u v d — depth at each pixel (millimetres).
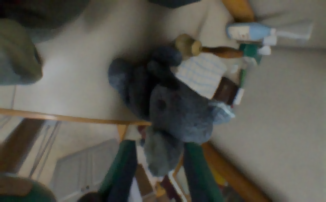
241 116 560
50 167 1022
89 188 802
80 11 134
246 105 556
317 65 364
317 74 359
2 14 73
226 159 543
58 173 916
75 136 1093
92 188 802
